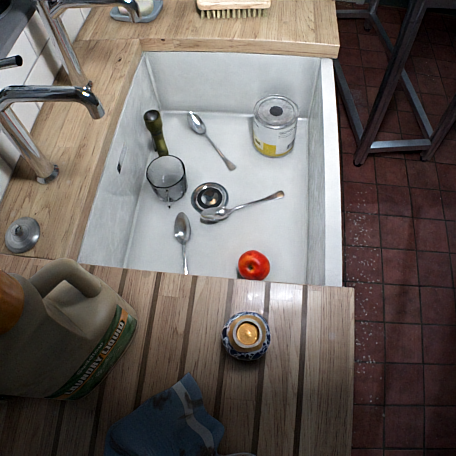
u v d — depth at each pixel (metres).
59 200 0.649
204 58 0.872
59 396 0.433
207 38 0.818
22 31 0.642
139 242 0.882
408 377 1.323
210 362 0.524
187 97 0.995
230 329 0.497
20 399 0.506
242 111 1.023
